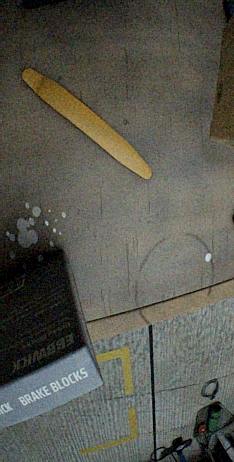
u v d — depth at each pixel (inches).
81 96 7.16
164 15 7.12
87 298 8.96
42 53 6.35
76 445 57.43
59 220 7.96
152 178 8.62
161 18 7.12
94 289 8.96
